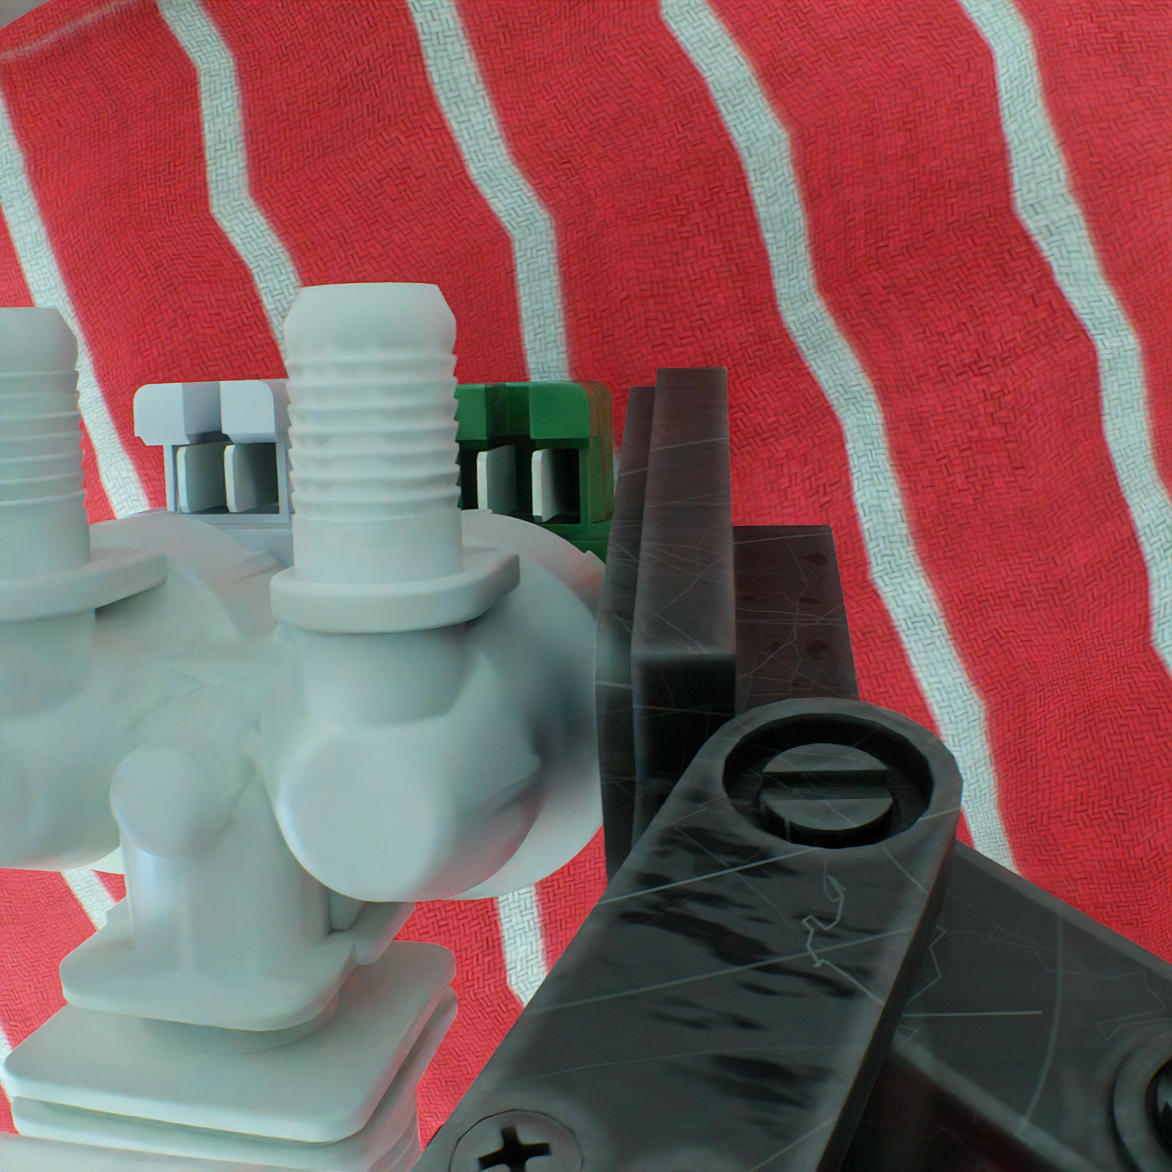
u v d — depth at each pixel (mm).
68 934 156
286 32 132
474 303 133
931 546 129
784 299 128
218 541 110
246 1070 87
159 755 84
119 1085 85
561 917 143
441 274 134
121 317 138
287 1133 82
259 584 109
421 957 106
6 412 84
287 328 80
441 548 82
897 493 129
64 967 89
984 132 122
